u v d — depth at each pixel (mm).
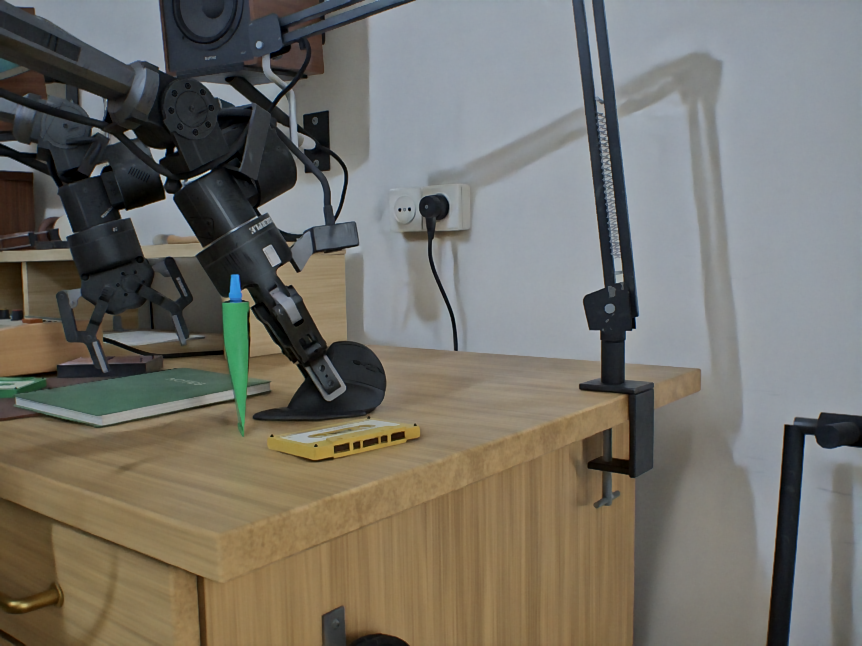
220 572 433
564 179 1111
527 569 818
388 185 1304
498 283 1190
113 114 661
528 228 1152
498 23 1156
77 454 611
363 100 1323
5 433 688
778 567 830
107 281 929
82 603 565
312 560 582
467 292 1226
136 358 1033
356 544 618
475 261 1212
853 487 914
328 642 593
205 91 689
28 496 563
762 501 979
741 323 979
